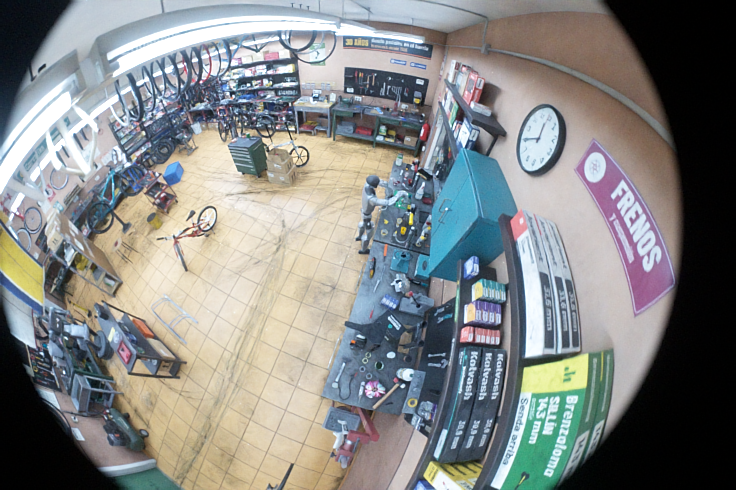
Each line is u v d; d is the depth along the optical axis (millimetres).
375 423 1295
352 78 3986
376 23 2804
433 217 1299
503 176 809
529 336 258
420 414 676
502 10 473
